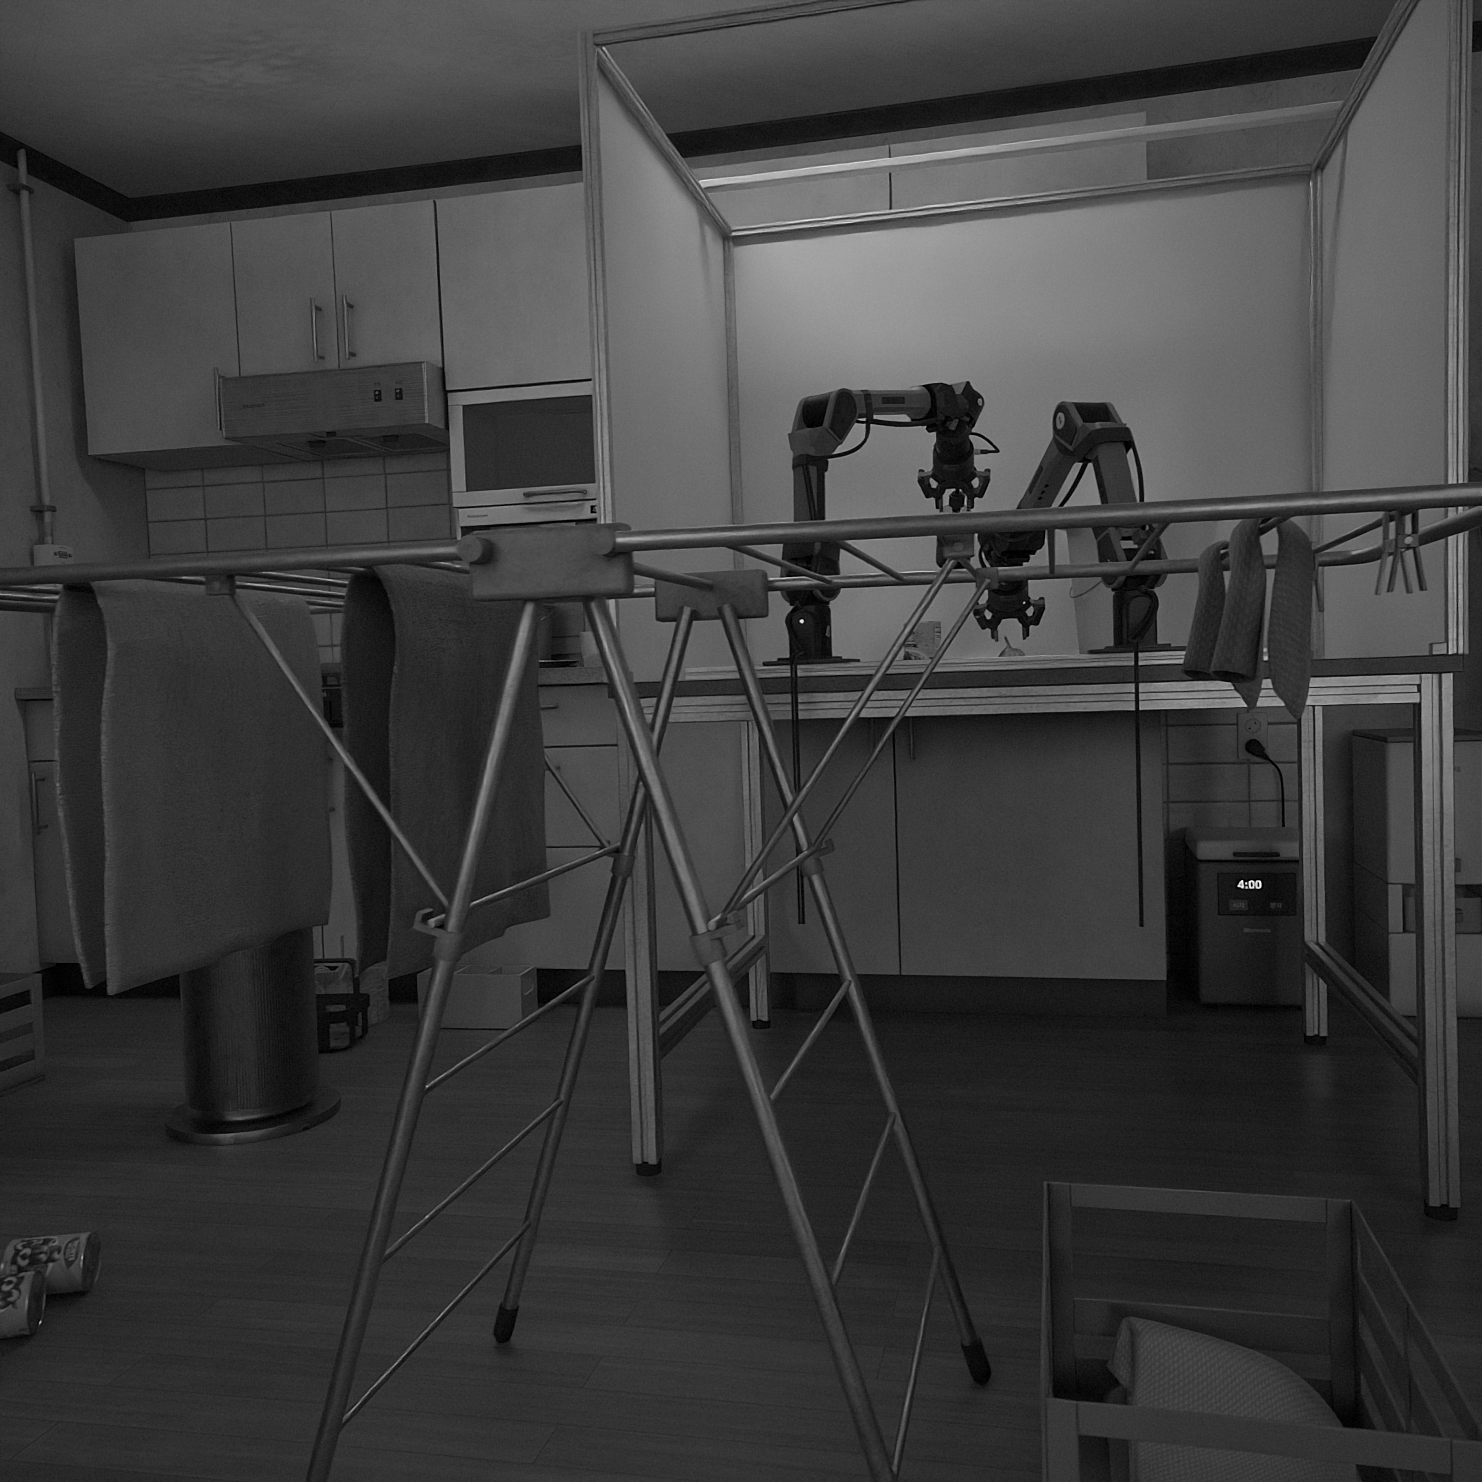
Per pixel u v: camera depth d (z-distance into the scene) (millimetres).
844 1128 2429
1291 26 3232
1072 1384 1524
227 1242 2030
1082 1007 3152
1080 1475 1370
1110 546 2050
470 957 3427
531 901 1545
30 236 3691
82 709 1297
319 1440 1202
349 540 4038
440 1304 1799
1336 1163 2199
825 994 3287
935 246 2994
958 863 3138
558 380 3530
